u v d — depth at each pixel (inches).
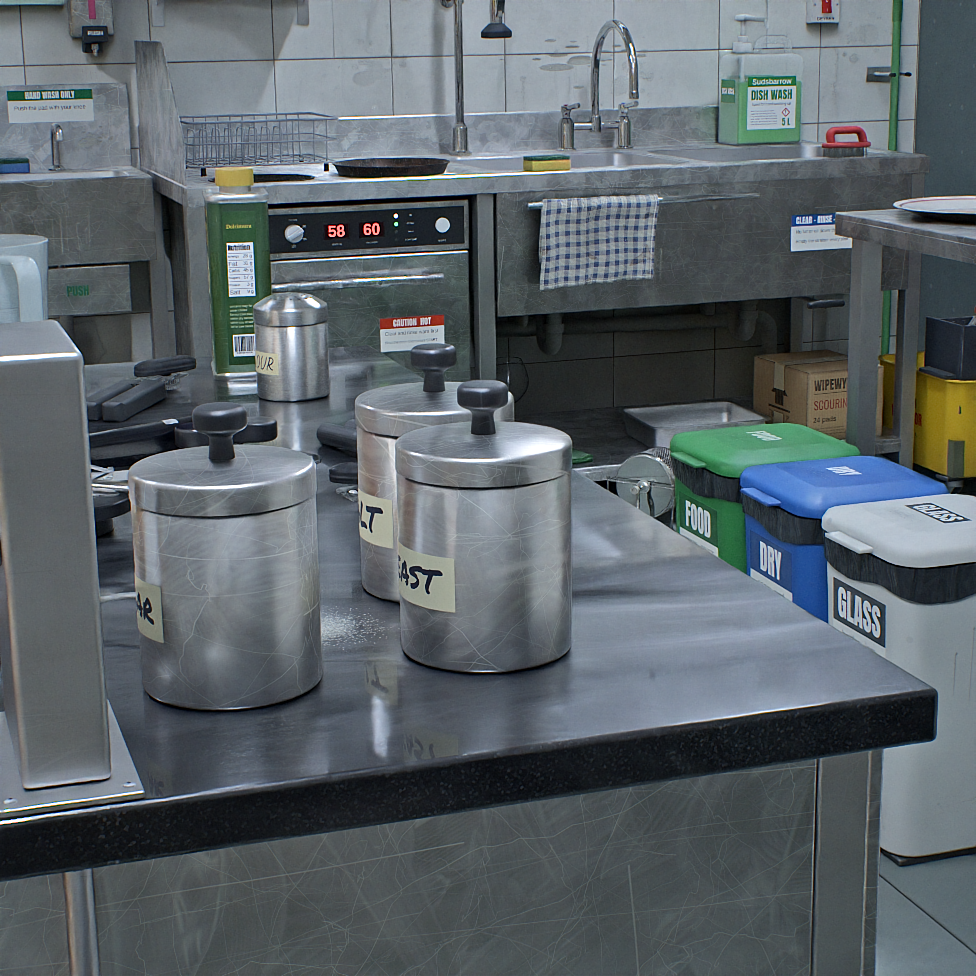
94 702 33.72
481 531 39.00
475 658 39.69
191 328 161.27
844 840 39.64
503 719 37.27
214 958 35.61
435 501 39.14
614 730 36.61
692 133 198.40
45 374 32.11
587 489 55.19
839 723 37.94
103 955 34.88
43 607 33.03
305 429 63.86
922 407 187.07
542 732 36.57
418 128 188.93
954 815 107.83
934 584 102.97
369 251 164.28
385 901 36.49
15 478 32.36
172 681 38.00
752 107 194.07
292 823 34.62
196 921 35.32
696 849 38.48
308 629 38.59
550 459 39.23
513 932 37.55
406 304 166.45
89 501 32.88
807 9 199.50
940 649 104.42
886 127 206.26
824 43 201.61
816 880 39.69
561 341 186.65
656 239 171.80
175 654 37.79
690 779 38.05
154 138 171.74
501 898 37.29
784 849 39.16
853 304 130.19
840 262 178.31
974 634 104.92
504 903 37.34
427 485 39.23
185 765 35.23
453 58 189.15
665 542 49.53
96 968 34.30
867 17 202.51
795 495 114.05
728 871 38.85
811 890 39.63
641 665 40.23
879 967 96.64
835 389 183.39
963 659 105.12
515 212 166.92
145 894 34.87
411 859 36.46
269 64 183.51
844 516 108.94
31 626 33.04
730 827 38.62
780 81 194.40
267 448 39.64
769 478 117.99
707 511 126.54
